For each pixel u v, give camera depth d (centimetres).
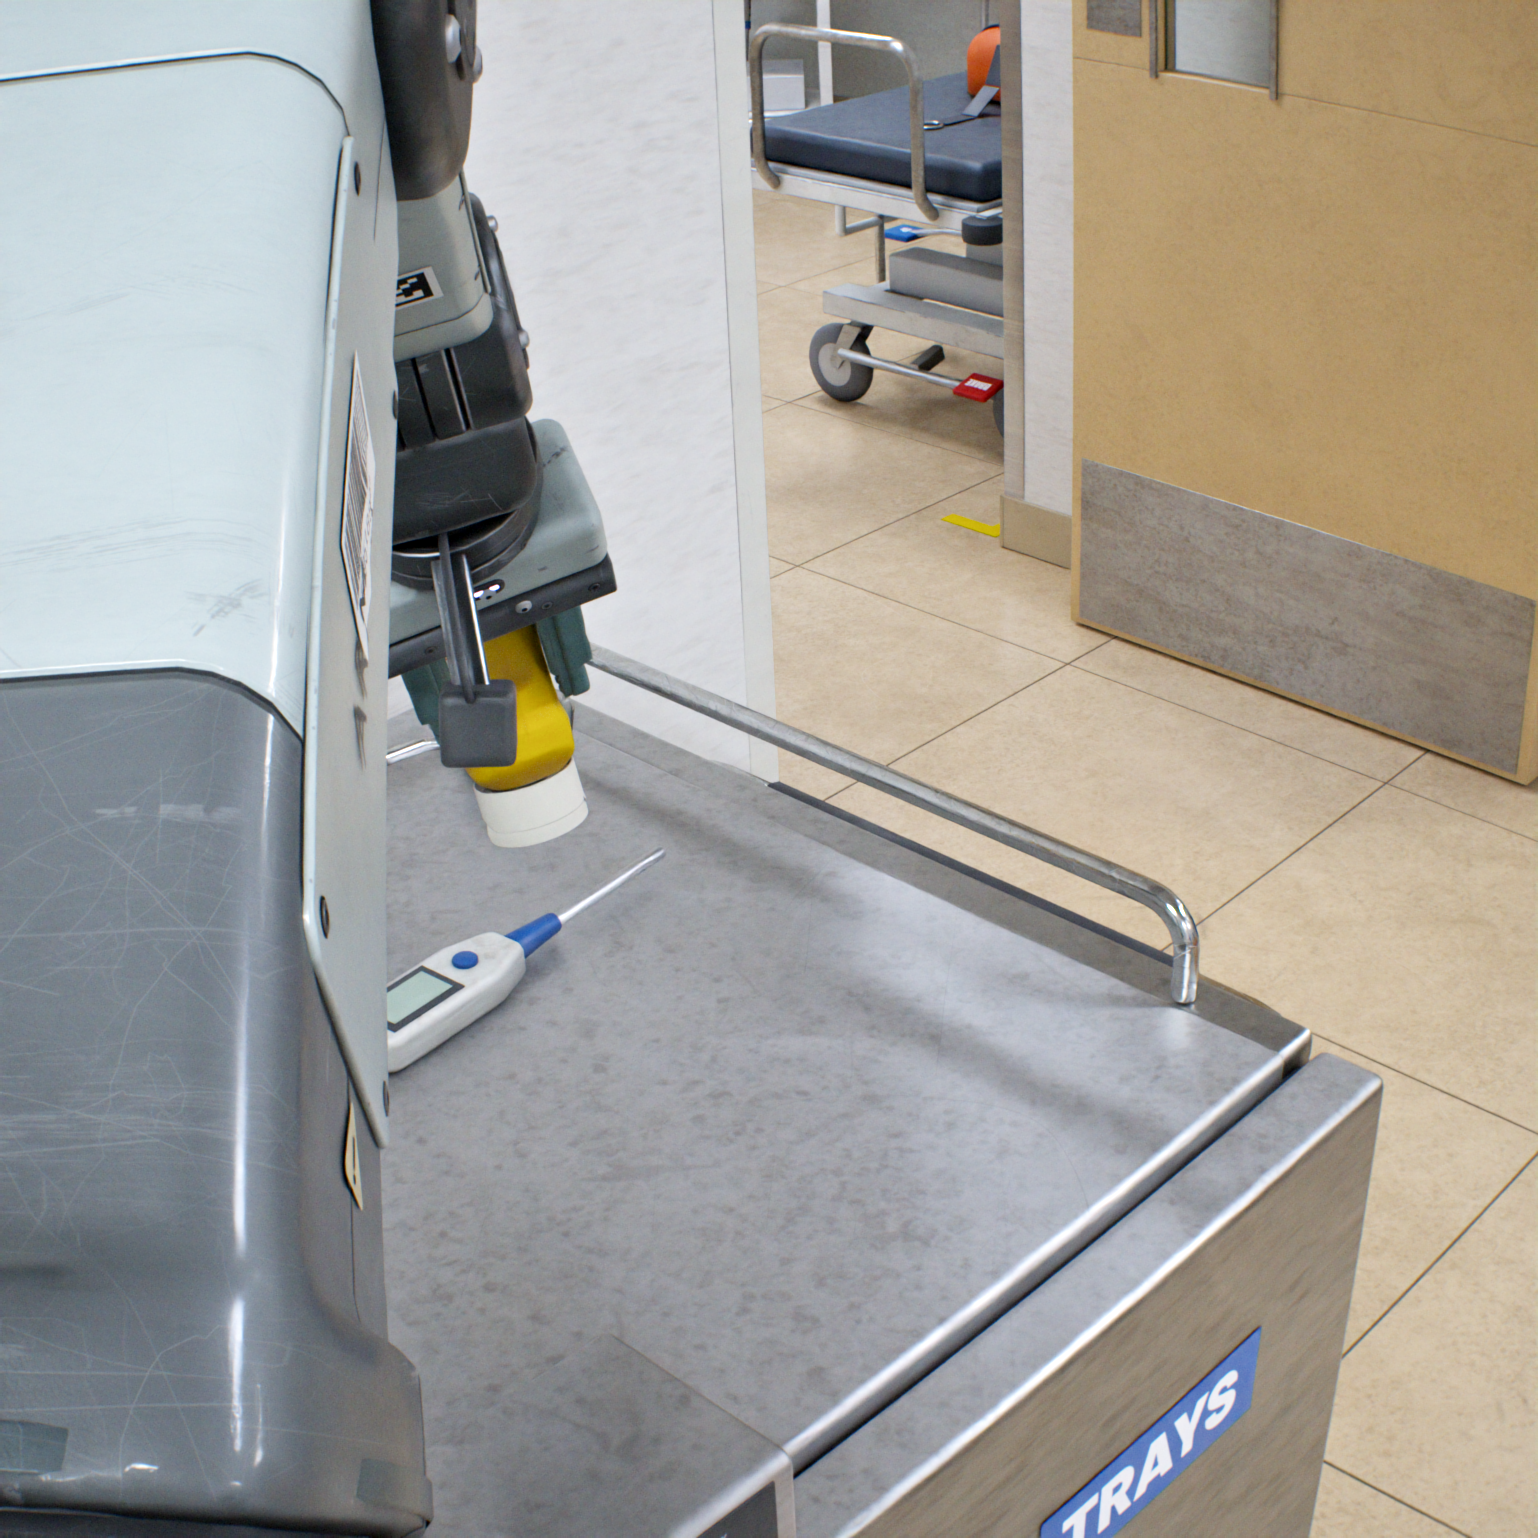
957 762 335.7
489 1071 97.0
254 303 24.7
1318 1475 106.2
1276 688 348.6
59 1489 17.1
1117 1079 94.7
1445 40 283.1
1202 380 336.3
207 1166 19.2
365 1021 24.7
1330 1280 97.8
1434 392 307.2
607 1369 73.0
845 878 109.7
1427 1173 247.2
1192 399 339.1
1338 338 315.6
